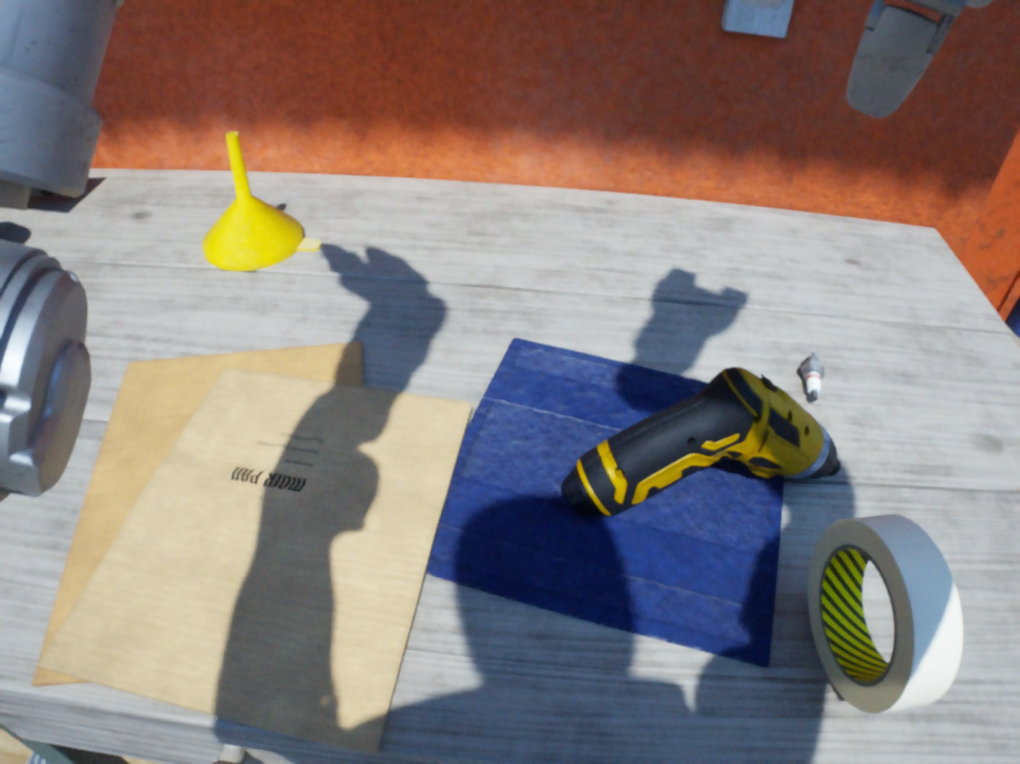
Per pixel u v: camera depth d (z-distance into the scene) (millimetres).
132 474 487
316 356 596
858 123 774
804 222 832
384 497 481
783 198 850
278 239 705
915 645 316
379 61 769
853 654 391
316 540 449
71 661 373
